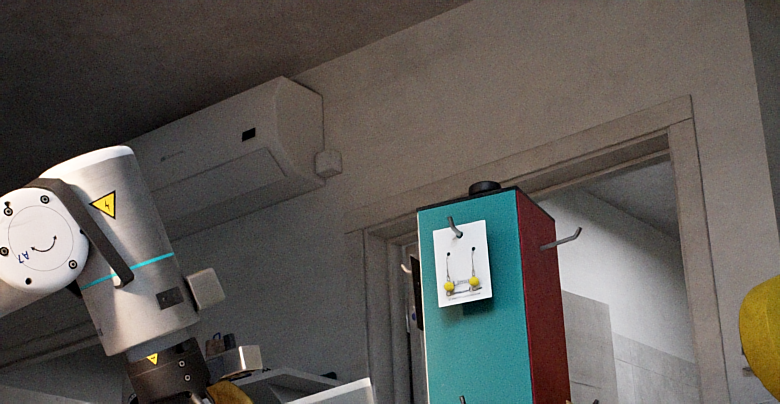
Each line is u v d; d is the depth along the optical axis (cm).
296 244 394.0
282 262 395.6
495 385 120.0
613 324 506.7
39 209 130.1
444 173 368.9
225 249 410.1
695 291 317.2
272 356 389.7
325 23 382.3
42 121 425.3
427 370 122.9
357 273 376.8
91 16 369.3
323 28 384.8
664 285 551.0
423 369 378.2
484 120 365.2
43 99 411.8
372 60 393.1
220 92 416.2
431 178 371.1
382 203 377.2
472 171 362.0
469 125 367.7
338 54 399.5
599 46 349.4
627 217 537.6
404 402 375.3
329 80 401.1
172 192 400.3
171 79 406.1
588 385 436.2
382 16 381.0
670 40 337.7
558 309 129.0
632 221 540.4
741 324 190.7
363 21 382.8
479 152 363.7
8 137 433.9
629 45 344.3
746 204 316.2
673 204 532.4
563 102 351.9
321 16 378.5
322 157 388.7
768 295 187.7
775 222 311.1
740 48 326.1
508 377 119.7
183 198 400.3
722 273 315.8
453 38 377.7
